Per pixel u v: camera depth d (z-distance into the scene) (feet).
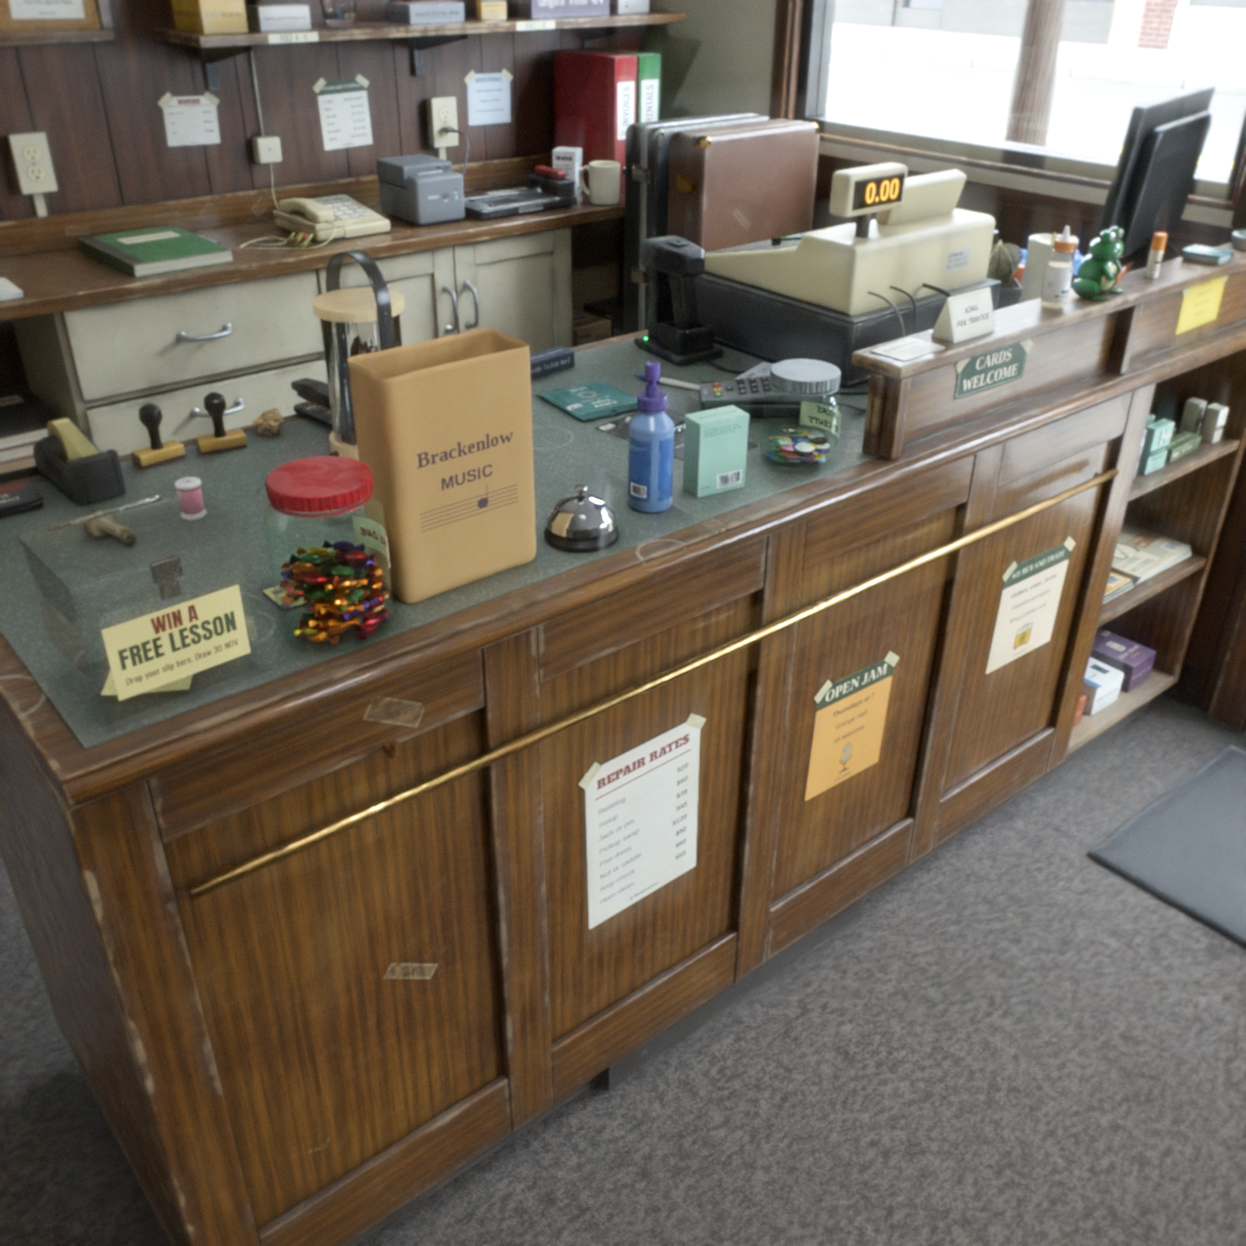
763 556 4.864
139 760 3.280
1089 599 7.027
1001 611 6.468
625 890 5.240
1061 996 6.437
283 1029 4.236
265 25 8.204
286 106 9.173
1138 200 6.481
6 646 3.751
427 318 9.307
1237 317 6.865
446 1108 5.036
